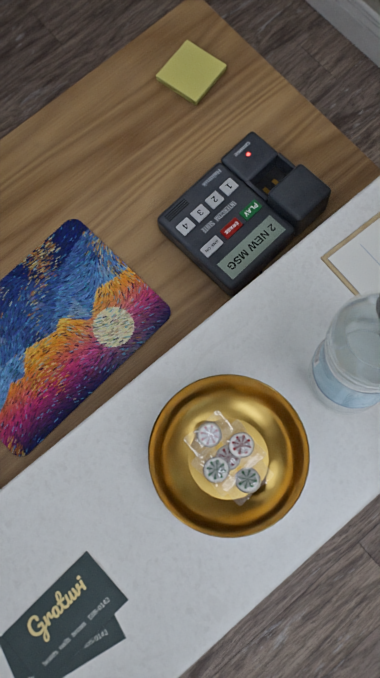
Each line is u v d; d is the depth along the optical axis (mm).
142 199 935
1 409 866
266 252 860
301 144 941
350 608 1470
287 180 862
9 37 1928
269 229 867
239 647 1463
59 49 1906
